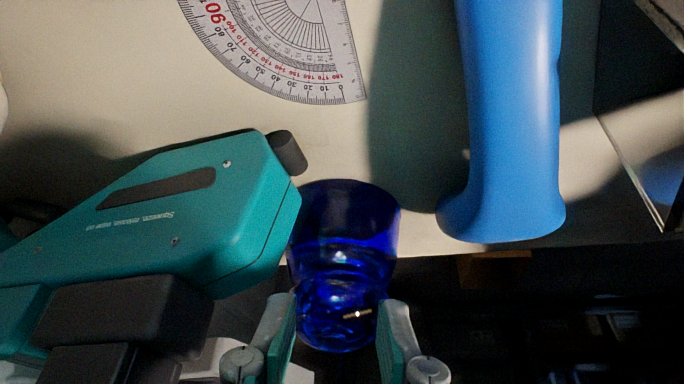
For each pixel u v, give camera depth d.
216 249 0.163
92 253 0.184
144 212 0.191
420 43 0.169
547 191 0.151
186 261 0.163
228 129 0.215
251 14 0.161
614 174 0.232
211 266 0.169
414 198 0.260
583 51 0.168
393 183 0.248
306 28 0.165
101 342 0.154
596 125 0.202
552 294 2.541
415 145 0.219
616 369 2.265
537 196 0.152
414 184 0.248
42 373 0.151
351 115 0.203
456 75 0.181
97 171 0.251
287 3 0.157
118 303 0.161
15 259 0.199
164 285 0.160
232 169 0.192
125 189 0.208
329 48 0.171
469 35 0.127
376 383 2.878
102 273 0.174
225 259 0.169
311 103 0.197
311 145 0.223
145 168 0.216
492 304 2.723
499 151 0.140
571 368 2.311
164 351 0.159
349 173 0.242
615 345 2.434
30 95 0.201
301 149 0.226
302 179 0.249
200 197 0.185
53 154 0.239
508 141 0.137
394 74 0.182
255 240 0.175
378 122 0.207
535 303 2.676
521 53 0.122
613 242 0.295
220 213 0.174
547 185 0.149
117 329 0.153
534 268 2.253
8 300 0.181
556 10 0.118
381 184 0.250
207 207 0.179
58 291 0.177
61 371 0.149
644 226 0.276
